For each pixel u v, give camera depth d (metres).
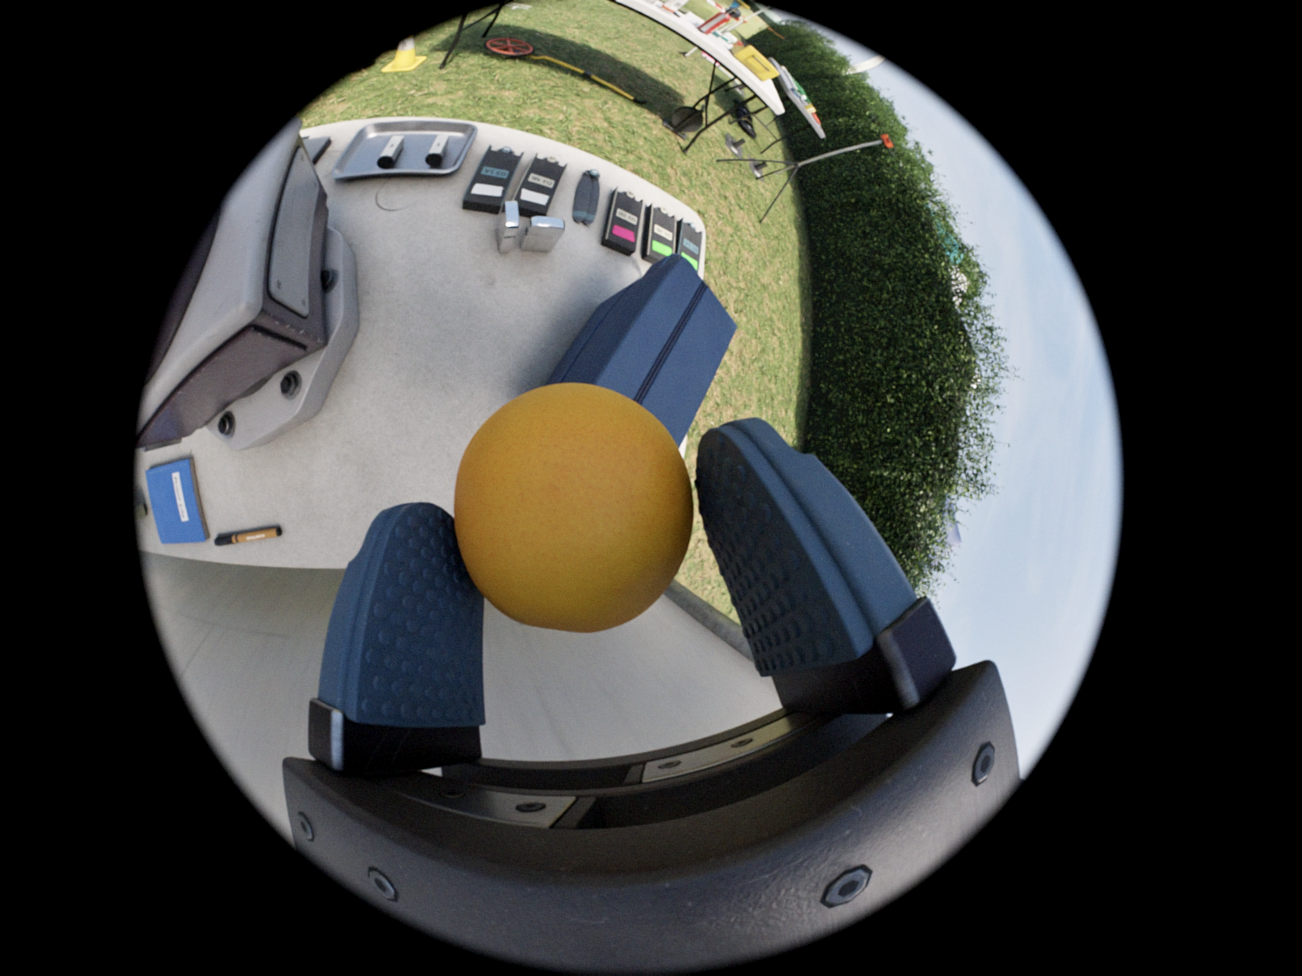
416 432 0.225
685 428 0.219
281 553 0.139
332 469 0.176
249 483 0.105
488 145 0.141
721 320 0.214
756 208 1.354
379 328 0.173
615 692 0.293
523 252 0.229
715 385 1.475
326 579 0.314
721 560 0.061
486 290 0.223
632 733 0.232
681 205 0.309
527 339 0.265
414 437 0.225
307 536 0.163
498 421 0.051
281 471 0.134
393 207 0.124
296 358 0.099
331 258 0.092
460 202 0.165
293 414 0.115
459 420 0.248
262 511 0.120
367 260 0.136
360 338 0.164
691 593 0.504
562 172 0.194
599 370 0.172
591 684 0.302
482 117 0.367
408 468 0.227
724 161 1.077
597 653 0.362
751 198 1.303
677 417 0.211
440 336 0.213
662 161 0.882
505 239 0.191
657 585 0.053
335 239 0.085
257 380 0.069
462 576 0.060
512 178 0.171
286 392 0.101
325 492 0.173
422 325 0.199
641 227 0.290
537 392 0.057
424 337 0.204
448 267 0.192
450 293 0.204
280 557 0.138
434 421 0.233
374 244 0.133
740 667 0.346
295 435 0.141
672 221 0.294
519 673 0.297
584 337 0.231
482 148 0.140
